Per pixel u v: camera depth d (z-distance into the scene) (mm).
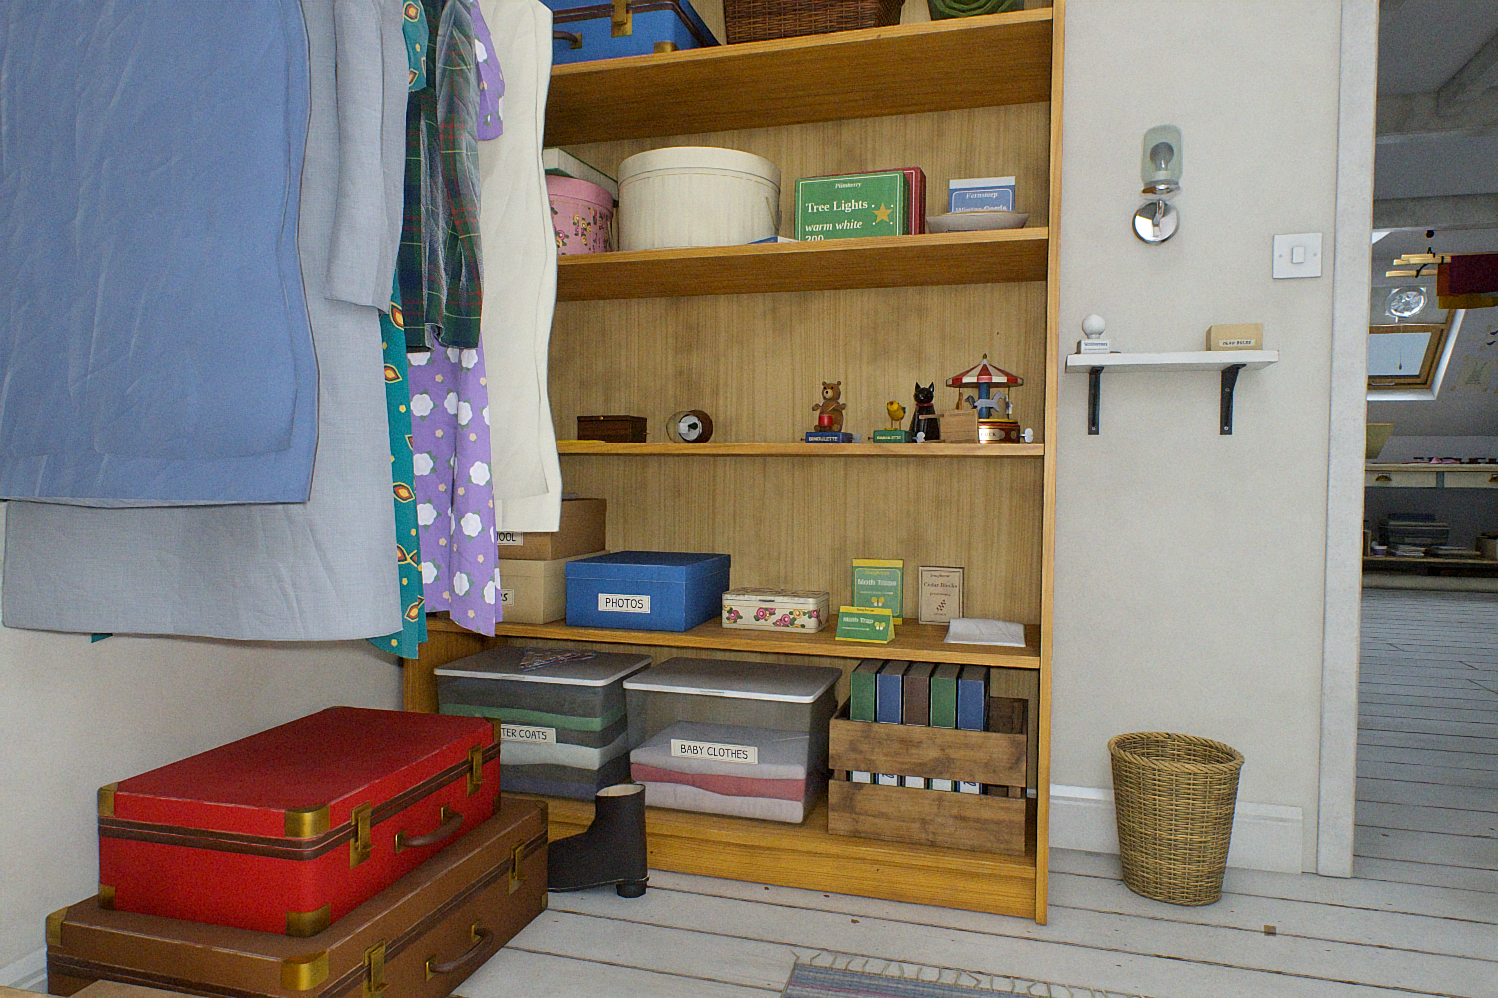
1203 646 2011
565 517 2099
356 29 1087
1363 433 1906
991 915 1765
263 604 1139
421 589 1259
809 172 2198
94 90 1032
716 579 2143
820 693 1944
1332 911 1794
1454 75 3588
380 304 1137
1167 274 2010
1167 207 1990
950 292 2120
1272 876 1948
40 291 1066
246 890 1272
